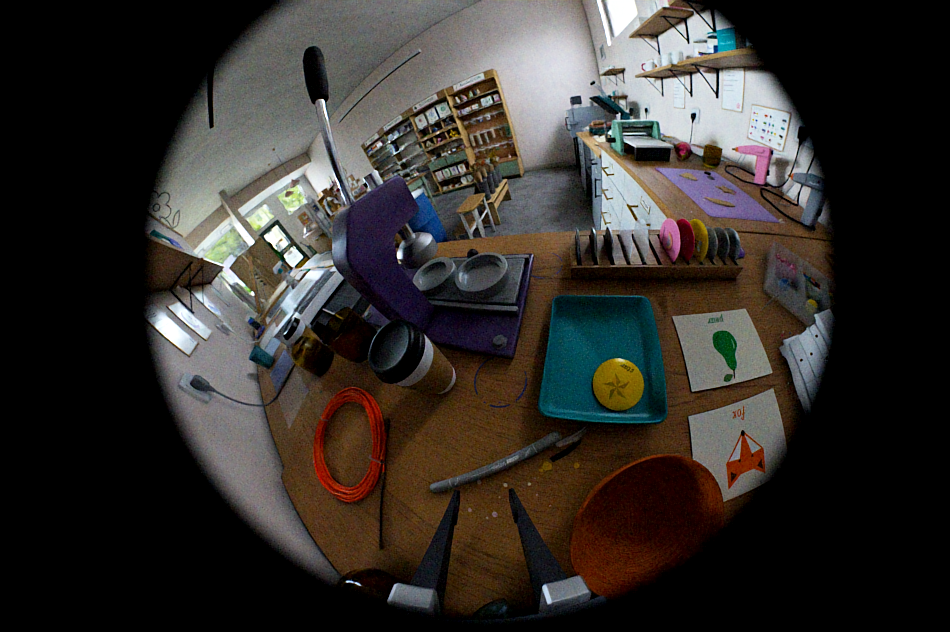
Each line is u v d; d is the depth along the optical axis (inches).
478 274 11.92
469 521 3.75
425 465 5.78
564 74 79.13
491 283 10.19
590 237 11.25
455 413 7.41
